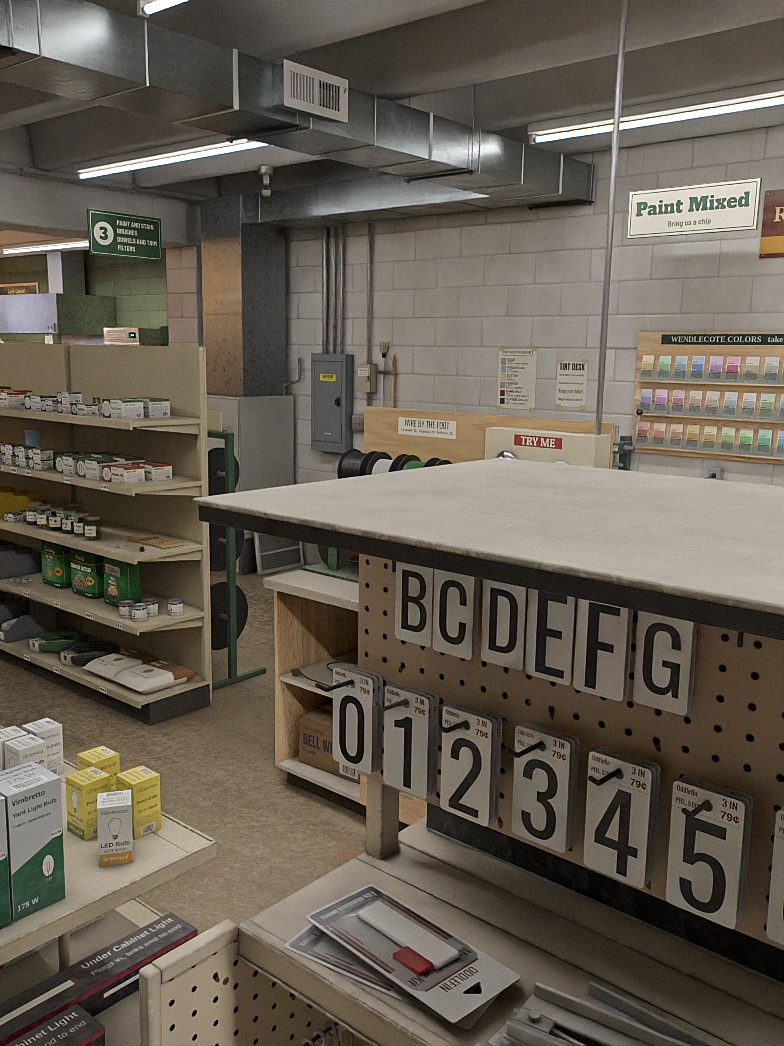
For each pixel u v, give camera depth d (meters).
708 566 0.597
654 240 5.626
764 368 5.277
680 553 0.635
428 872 1.035
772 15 3.445
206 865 3.336
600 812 0.798
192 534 4.729
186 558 4.589
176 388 4.664
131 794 1.837
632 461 5.893
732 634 0.744
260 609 6.585
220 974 0.926
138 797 1.842
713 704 0.762
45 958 2.045
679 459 5.692
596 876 0.976
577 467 1.101
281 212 6.898
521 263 6.235
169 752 4.251
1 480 5.937
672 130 5.359
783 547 0.660
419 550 0.676
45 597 4.924
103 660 4.838
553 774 0.829
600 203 5.820
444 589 0.883
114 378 4.999
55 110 5.009
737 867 0.720
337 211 6.542
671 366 5.635
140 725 4.548
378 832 1.054
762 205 5.207
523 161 5.241
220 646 5.154
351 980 0.857
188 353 4.568
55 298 12.043
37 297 12.317
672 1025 0.786
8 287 14.400
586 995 0.837
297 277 7.602
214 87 3.636
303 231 7.494
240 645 5.784
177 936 2.022
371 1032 0.826
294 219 6.879
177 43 3.490
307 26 3.764
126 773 1.874
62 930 1.602
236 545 5.147
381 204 6.280
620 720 0.819
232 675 5.111
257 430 7.492
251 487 7.522
